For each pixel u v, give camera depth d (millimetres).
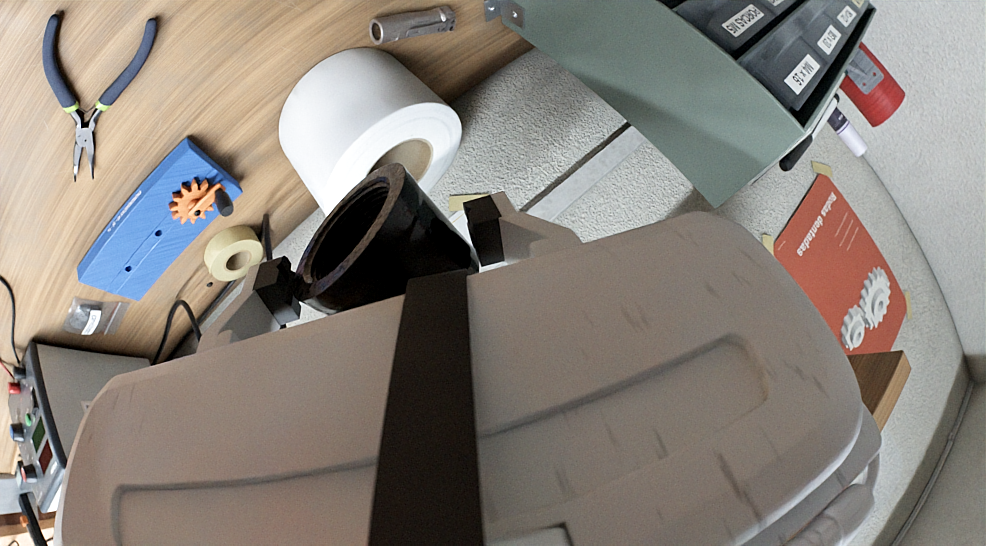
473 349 71
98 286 236
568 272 82
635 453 54
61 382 211
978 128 174
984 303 251
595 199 447
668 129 322
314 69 292
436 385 57
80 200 188
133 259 259
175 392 70
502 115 481
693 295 72
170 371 75
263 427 62
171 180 244
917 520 256
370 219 144
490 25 403
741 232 83
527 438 59
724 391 58
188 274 361
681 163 341
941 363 334
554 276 82
